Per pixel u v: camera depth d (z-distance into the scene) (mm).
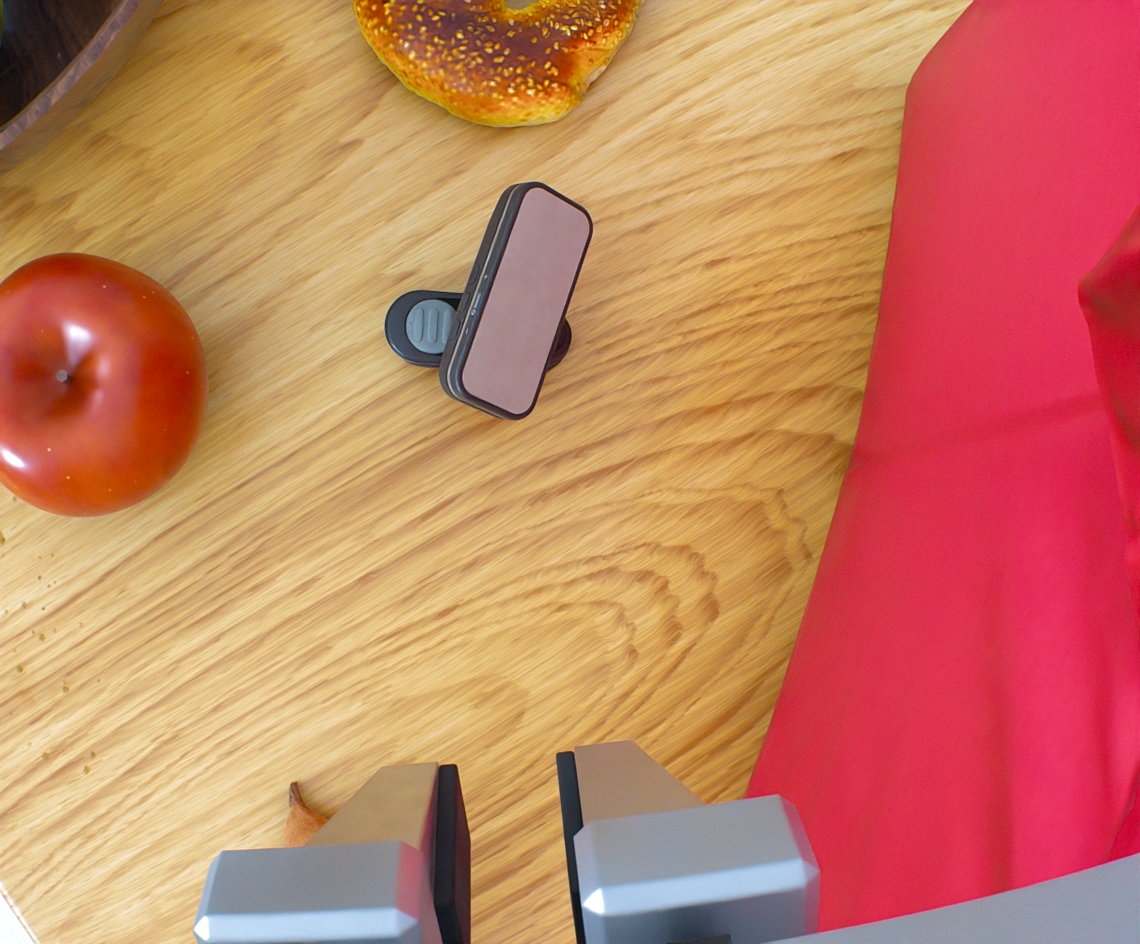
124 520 353
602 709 359
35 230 356
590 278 366
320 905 89
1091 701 170
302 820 341
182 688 352
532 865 355
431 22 342
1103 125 207
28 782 346
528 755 357
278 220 361
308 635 355
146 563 353
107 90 360
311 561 356
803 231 371
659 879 88
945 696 229
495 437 361
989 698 207
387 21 343
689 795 109
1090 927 75
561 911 354
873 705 268
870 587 299
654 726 359
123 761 349
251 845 350
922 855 214
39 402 296
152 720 350
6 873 344
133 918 346
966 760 209
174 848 348
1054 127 233
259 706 353
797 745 319
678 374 366
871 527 313
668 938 88
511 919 353
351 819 112
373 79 365
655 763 119
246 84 363
